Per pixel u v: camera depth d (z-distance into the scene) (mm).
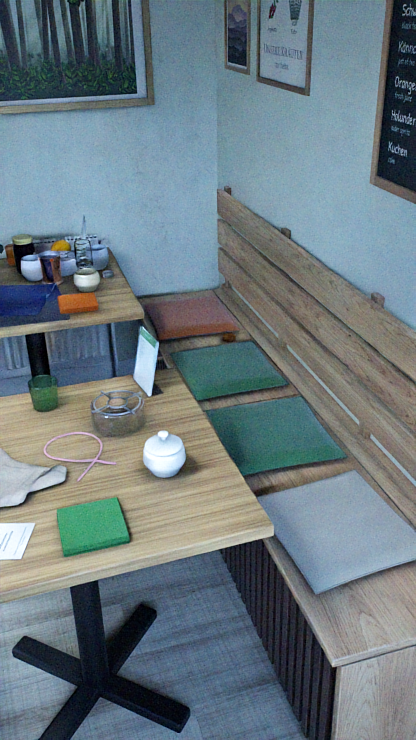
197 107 2983
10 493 1440
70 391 1847
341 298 2046
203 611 2140
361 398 2025
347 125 1951
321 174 2151
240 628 2080
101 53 2772
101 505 1408
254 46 2502
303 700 1727
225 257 3062
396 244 1804
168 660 1988
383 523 1740
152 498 1448
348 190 2003
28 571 1275
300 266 2295
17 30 2655
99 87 2824
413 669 1529
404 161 1703
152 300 3133
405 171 1705
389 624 1516
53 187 2956
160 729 1807
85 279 2417
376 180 1828
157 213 3137
